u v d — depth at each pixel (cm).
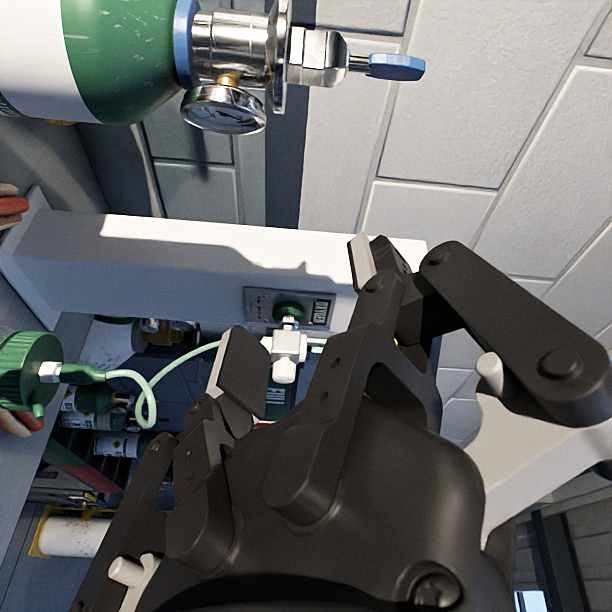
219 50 19.8
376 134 65.5
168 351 115.4
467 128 64.0
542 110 61.1
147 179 70.1
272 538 8.1
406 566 6.0
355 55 21.3
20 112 20.7
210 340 118.3
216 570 8.3
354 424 8.6
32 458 57.7
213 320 59.2
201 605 8.1
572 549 304.1
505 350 7.3
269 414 148.2
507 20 51.7
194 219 81.8
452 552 5.9
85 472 145.9
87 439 142.3
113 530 12.2
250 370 16.5
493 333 7.8
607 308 101.1
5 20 17.1
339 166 70.6
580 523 301.2
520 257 87.4
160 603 8.9
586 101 59.7
